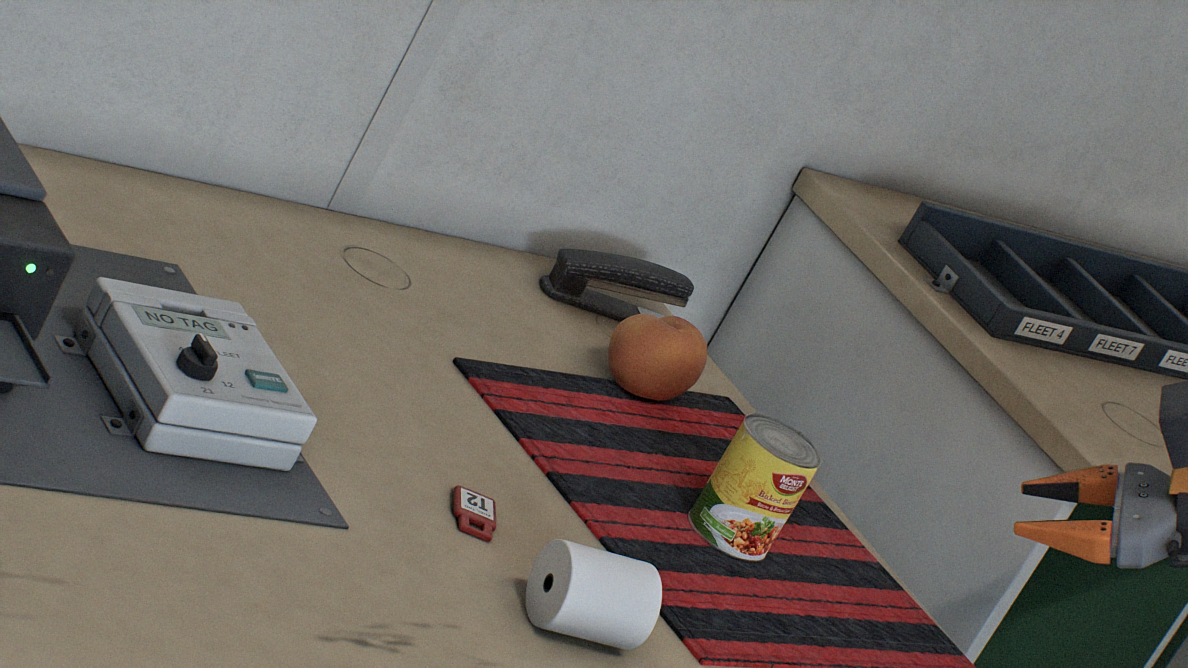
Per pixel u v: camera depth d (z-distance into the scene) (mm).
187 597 1934
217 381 2104
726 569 2371
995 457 2651
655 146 2795
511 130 2696
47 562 1887
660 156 2805
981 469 2662
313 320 2414
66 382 2106
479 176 2710
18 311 2007
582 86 2706
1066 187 3117
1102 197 3155
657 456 2503
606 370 2627
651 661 2176
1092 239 3188
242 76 2514
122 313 2127
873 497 2765
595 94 2720
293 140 2581
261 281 2431
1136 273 3021
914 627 2452
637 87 2740
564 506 2337
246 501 2081
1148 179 3174
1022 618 2867
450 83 2629
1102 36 3006
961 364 2689
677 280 2746
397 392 2371
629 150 2781
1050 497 2391
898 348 2770
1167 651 2858
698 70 2764
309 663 1936
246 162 2570
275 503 2100
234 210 2533
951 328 2706
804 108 2861
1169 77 3093
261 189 2596
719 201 2879
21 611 1822
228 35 2482
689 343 2572
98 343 2143
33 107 2430
